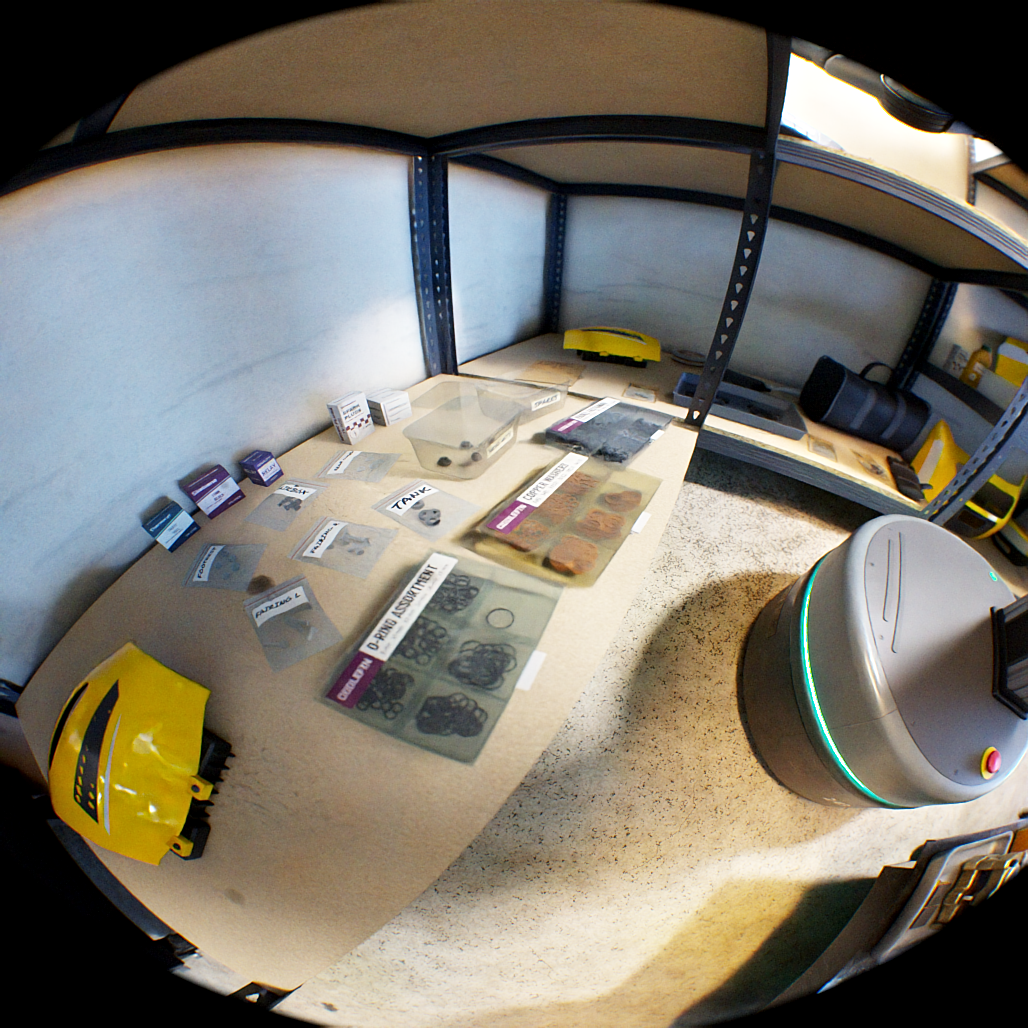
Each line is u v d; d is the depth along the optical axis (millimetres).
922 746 130
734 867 197
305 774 201
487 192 531
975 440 604
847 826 196
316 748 223
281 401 512
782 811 256
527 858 247
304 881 110
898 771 130
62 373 174
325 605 337
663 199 590
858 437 691
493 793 206
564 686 283
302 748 220
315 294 436
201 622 304
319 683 272
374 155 274
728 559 616
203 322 313
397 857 150
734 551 631
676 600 552
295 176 227
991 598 233
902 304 494
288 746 219
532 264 878
